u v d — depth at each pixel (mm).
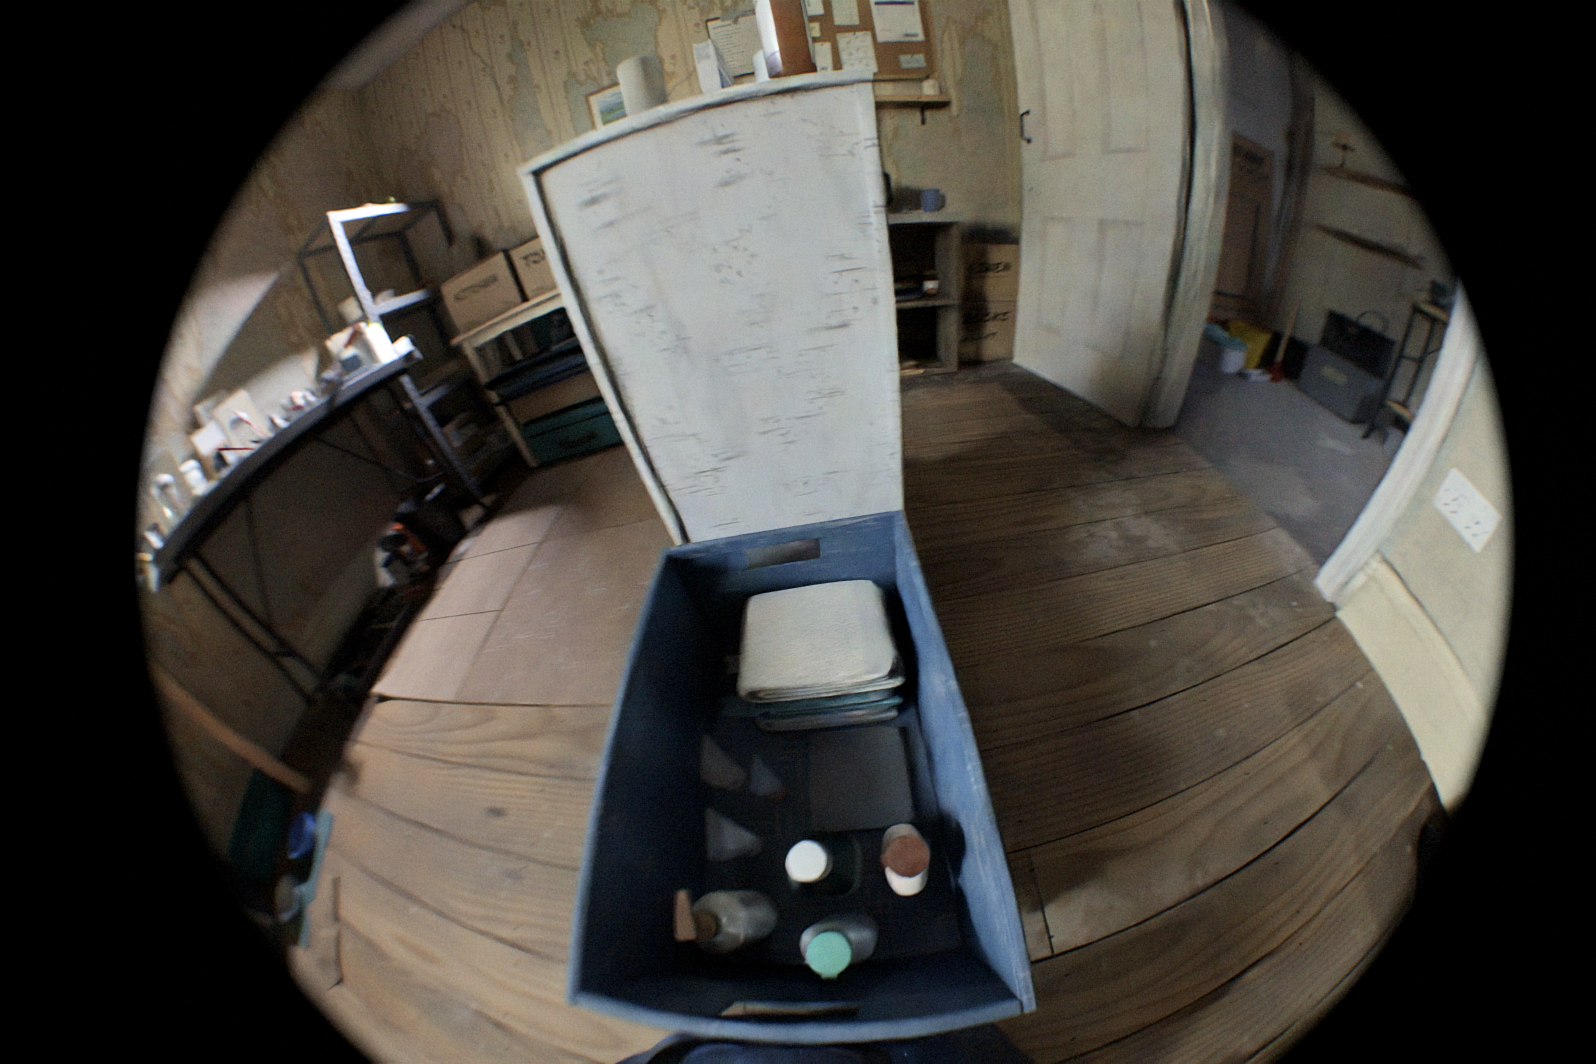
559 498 1361
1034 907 358
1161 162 590
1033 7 530
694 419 479
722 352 423
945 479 1062
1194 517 801
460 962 294
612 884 273
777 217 326
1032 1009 146
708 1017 170
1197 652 557
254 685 500
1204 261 717
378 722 662
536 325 1606
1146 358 977
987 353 1740
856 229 339
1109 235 911
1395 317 646
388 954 252
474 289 1100
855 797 494
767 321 403
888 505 602
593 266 334
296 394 601
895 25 838
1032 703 574
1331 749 329
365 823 449
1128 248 868
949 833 400
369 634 936
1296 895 211
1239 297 1504
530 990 290
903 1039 200
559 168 253
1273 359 1515
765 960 354
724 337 411
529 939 354
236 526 500
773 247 347
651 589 511
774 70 236
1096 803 436
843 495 583
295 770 506
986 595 753
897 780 505
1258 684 472
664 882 352
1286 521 718
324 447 898
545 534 1182
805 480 559
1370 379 842
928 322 1829
